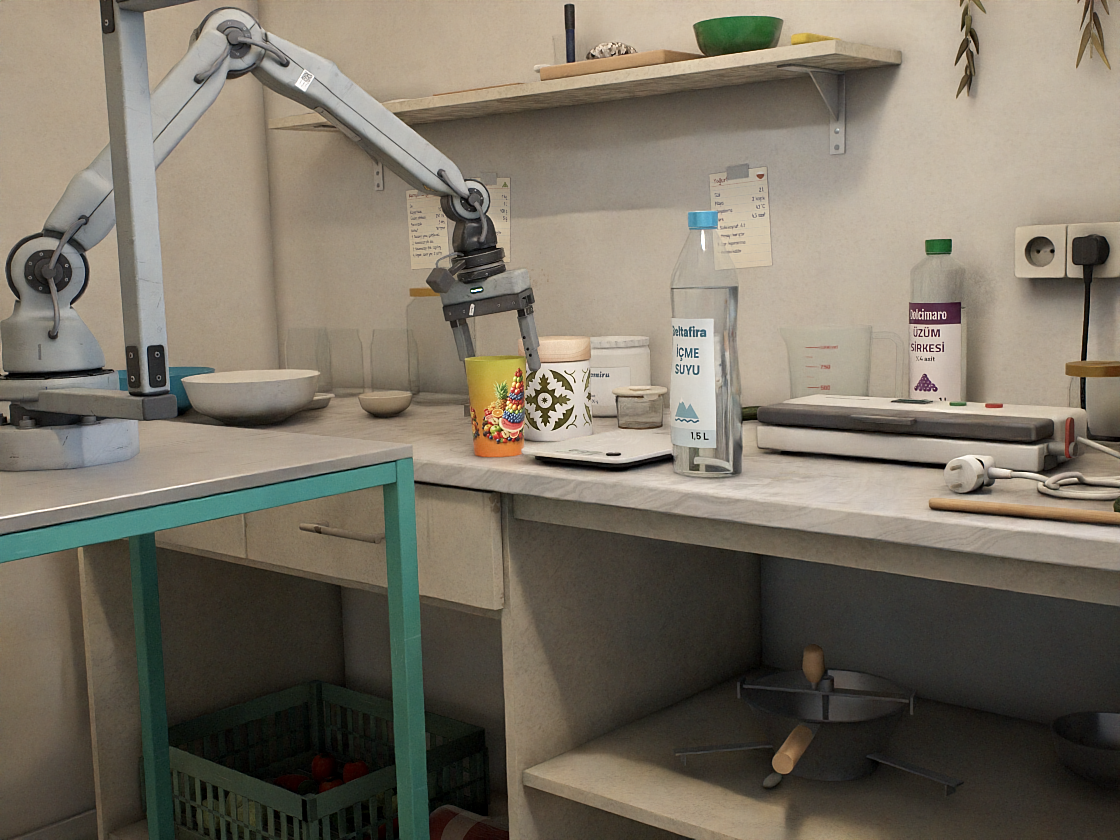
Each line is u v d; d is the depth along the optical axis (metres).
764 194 2.072
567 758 1.797
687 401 1.546
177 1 1.326
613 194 2.266
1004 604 1.894
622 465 1.619
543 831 1.798
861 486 1.471
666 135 2.182
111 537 1.336
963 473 1.408
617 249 2.273
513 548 1.722
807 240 2.034
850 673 1.834
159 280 1.409
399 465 1.626
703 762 1.769
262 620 2.718
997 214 1.838
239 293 2.833
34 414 1.547
